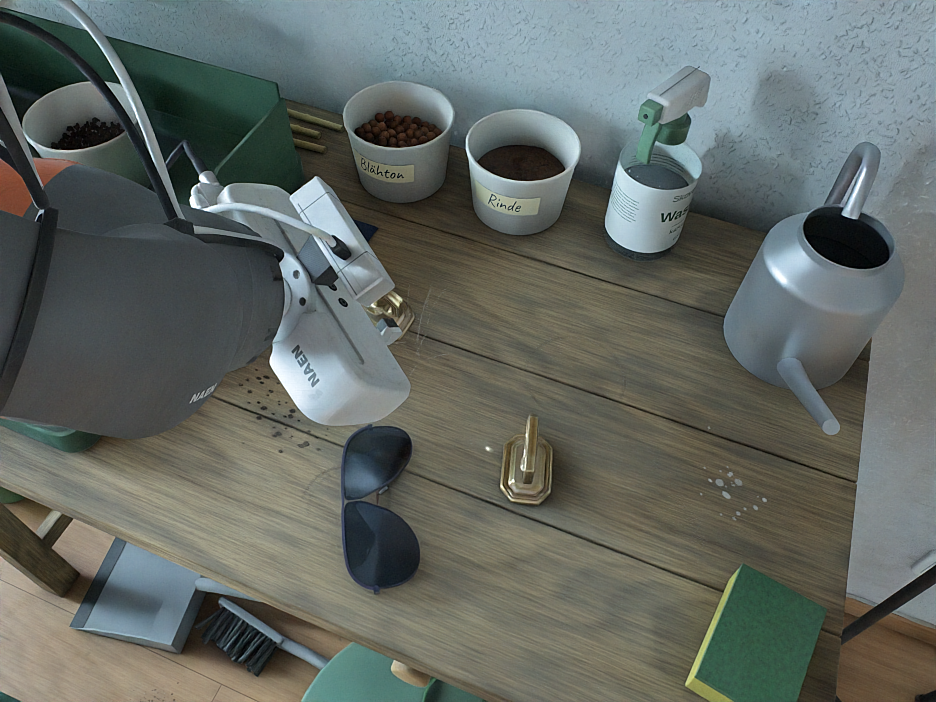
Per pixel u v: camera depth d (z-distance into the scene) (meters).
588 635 0.571
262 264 0.446
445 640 0.566
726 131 0.793
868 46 0.677
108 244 0.306
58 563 1.380
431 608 0.580
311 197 0.504
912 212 0.782
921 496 1.120
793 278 0.629
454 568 0.599
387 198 0.841
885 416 1.022
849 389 0.710
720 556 0.610
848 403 0.700
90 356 0.302
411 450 0.638
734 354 0.726
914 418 1.004
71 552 1.480
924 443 1.033
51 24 0.838
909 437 1.035
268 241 0.449
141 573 1.456
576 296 0.771
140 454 0.654
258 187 0.562
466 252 0.805
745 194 0.843
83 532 1.505
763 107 0.758
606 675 0.554
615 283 0.784
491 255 0.803
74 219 0.329
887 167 0.756
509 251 0.809
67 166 0.355
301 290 0.508
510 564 0.602
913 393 0.971
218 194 0.543
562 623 0.575
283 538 0.611
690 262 0.803
